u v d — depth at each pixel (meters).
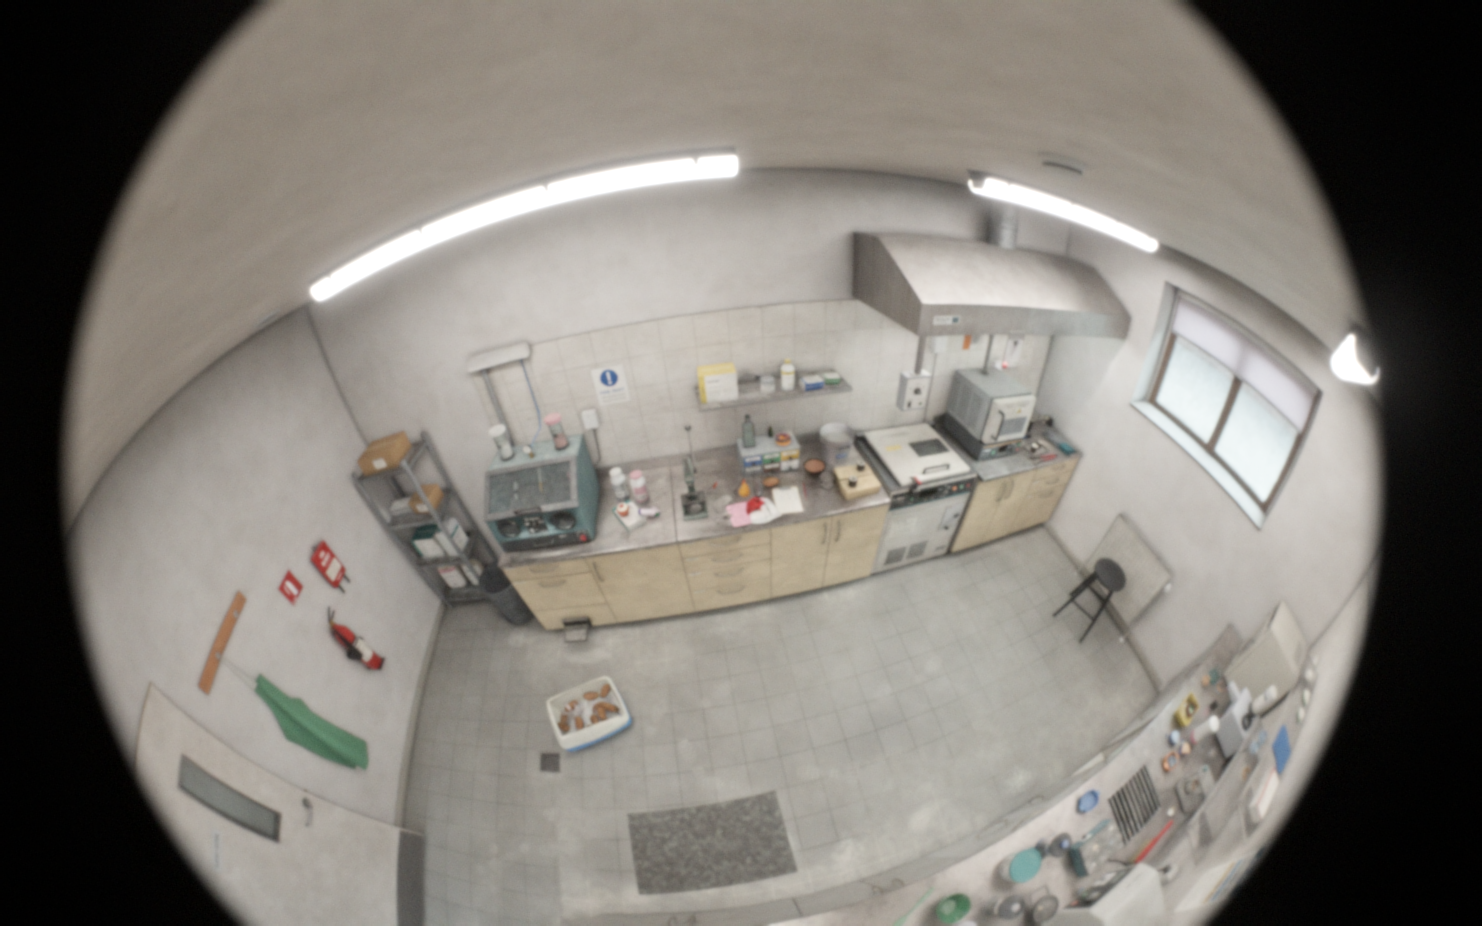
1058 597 2.434
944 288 1.609
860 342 2.437
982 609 2.526
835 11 0.152
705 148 0.917
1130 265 1.557
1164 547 1.654
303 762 0.924
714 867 1.450
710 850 1.534
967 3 0.096
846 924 0.701
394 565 2.373
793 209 1.892
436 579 2.894
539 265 1.865
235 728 0.578
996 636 2.328
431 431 2.310
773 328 2.308
